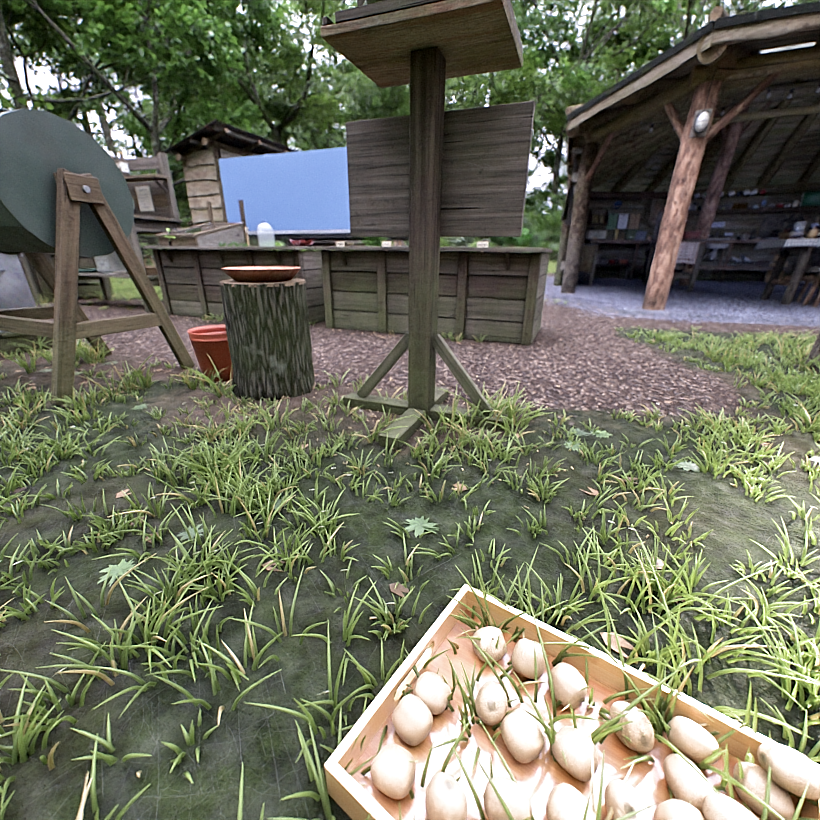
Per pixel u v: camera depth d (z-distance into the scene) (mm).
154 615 660
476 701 514
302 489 1044
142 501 980
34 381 1850
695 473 1141
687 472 1146
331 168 3555
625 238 9664
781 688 541
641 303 5140
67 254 1518
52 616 673
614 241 9567
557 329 3260
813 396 1661
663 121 6799
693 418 1523
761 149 8344
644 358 2399
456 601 648
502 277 2608
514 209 1206
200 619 631
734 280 9828
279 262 3144
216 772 473
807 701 545
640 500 1005
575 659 586
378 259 2845
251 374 1612
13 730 493
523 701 546
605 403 1670
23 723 493
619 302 5230
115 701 547
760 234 9305
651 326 3473
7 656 608
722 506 991
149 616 664
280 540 856
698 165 3985
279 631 640
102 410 1531
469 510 968
